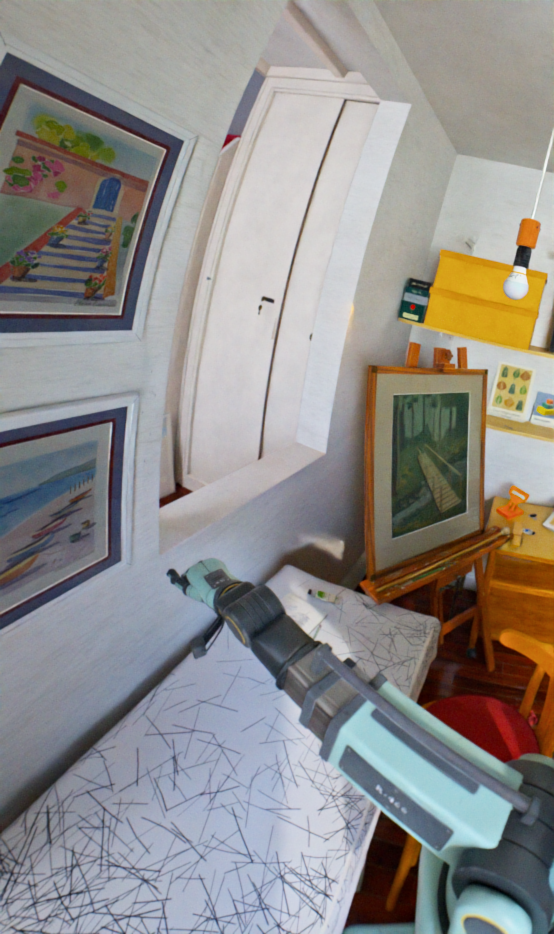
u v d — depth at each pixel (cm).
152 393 55.1
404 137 151.4
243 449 138.7
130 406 48.1
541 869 18.4
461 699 86.3
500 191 225.3
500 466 208.9
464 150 219.0
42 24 25.8
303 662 32.8
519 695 126.5
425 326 187.0
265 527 94.8
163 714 39.0
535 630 156.4
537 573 164.4
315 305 149.2
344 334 138.6
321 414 135.1
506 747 72.0
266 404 143.1
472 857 19.0
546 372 215.1
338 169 155.4
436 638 91.8
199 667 51.5
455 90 150.4
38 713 25.3
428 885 20.6
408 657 77.9
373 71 125.6
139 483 51.2
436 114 176.6
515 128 177.0
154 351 55.3
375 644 79.0
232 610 34.4
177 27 45.0
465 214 223.6
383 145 146.7
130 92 41.0
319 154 153.2
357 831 33.9
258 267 147.5
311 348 137.7
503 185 225.7
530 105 152.2
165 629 52.7
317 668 32.0
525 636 95.9
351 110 158.5
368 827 36.2
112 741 30.7
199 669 51.1
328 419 135.0
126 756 30.0
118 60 37.3
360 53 114.2
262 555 92.6
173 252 57.4
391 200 155.1
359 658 72.5
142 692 43.7
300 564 116.2
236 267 147.2
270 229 149.3
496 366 215.0
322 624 79.2
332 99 156.1
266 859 25.9
